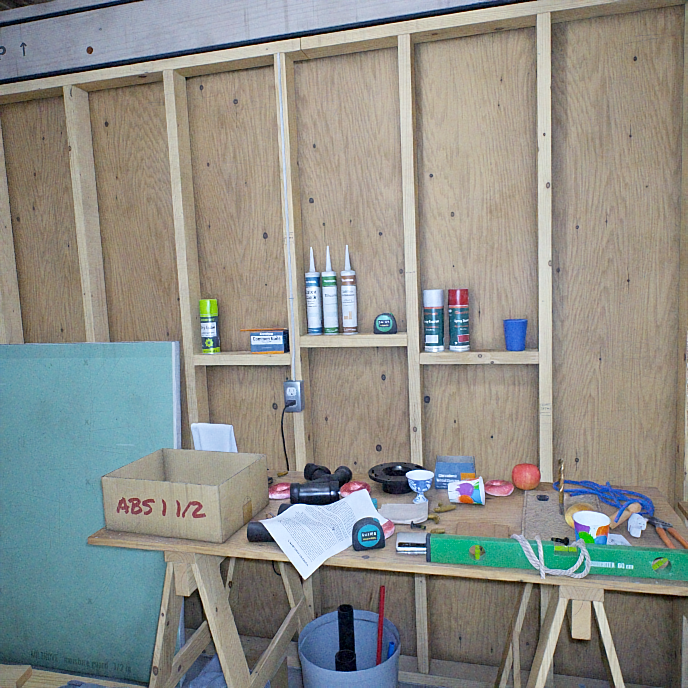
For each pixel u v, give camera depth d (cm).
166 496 150.7
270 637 226.1
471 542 130.1
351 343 194.6
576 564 122.1
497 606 201.7
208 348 209.7
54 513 219.4
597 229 179.6
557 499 165.0
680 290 174.3
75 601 217.4
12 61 213.1
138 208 218.7
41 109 224.2
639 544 137.0
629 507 143.9
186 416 224.0
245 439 218.8
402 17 176.6
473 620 204.5
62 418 218.1
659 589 119.3
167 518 151.4
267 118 202.0
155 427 208.0
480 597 202.9
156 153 214.2
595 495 166.6
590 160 177.8
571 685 193.4
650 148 173.3
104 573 214.0
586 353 184.6
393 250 196.3
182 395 223.4
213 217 211.4
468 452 197.9
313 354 207.9
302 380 199.6
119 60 202.4
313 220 202.1
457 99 185.4
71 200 225.6
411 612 210.0
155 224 217.7
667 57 169.4
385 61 189.7
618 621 191.9
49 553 220.2
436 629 208.4
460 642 206.7
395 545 142.0
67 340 233.7
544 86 170.5
